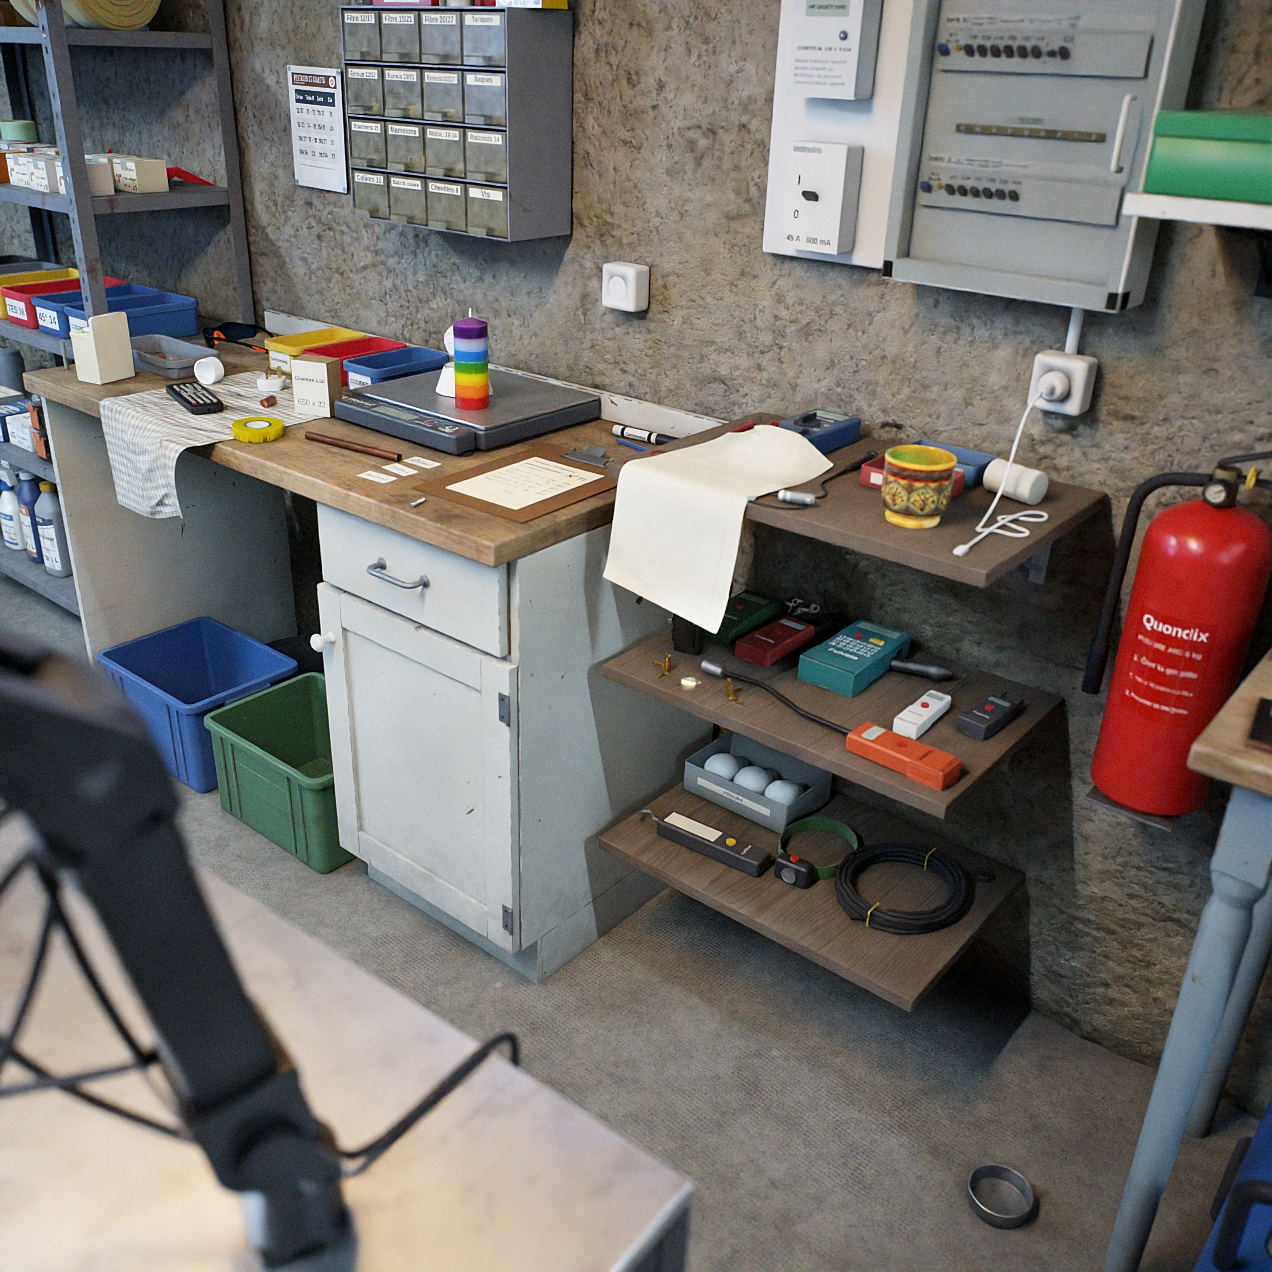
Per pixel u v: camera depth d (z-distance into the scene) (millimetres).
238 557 2953
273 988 917
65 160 2450
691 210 2009
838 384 1934
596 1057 1954
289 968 938
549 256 2241
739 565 2185
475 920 2055
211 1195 752
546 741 1906
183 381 2409
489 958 2159
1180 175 1266
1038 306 1692
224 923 983
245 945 960
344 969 939
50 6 2329
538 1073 1920
